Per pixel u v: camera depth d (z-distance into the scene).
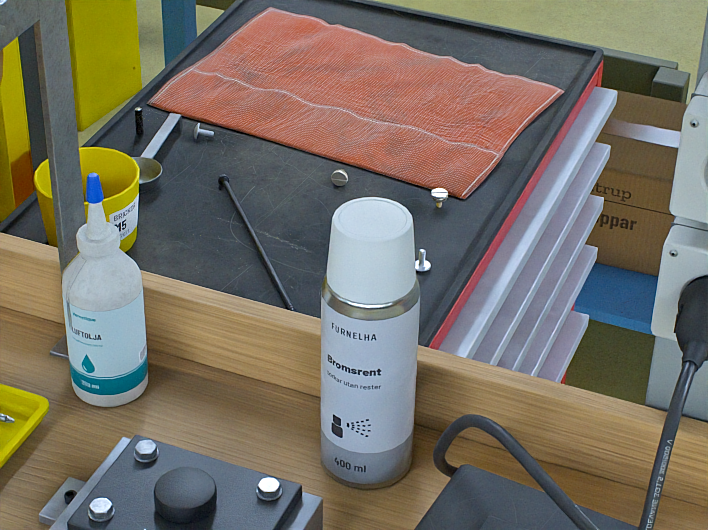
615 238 2.530
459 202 1.542
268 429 1.162
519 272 1.523
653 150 2.507
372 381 1.056
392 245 1.004
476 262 1.456
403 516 1.094
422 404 1.154
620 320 2.463
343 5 1.869
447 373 1.129
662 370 1.086
